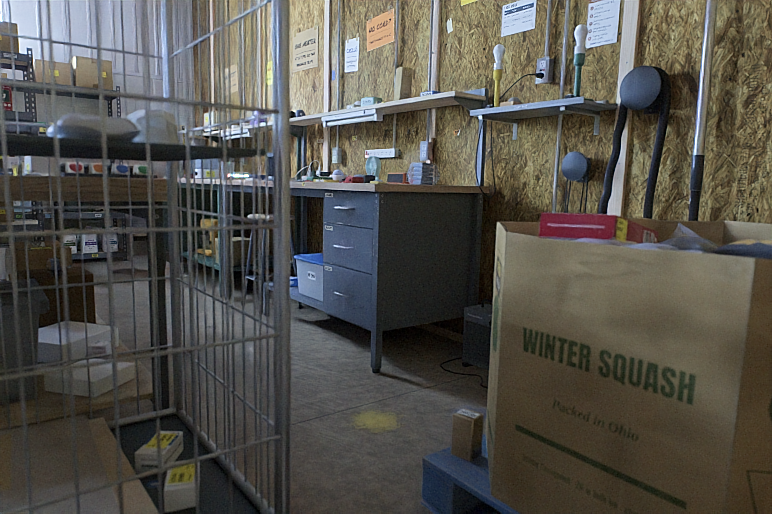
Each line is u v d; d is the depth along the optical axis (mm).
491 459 1398
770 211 1914
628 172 2316
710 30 1971
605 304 1073
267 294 1062
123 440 1447
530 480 1254
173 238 1517
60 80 5374
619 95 2214
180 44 6417
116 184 1488
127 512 1033
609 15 2333
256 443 1006
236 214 5380
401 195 2613
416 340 3180
